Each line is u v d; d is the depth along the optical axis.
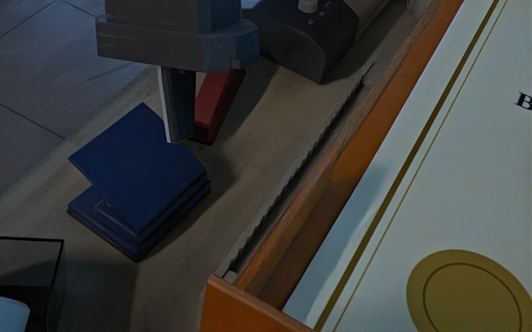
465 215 0.273
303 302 0.236
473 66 0.338
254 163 0.895
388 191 0.275
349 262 0.250
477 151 0.299
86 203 0.795
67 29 2.172
